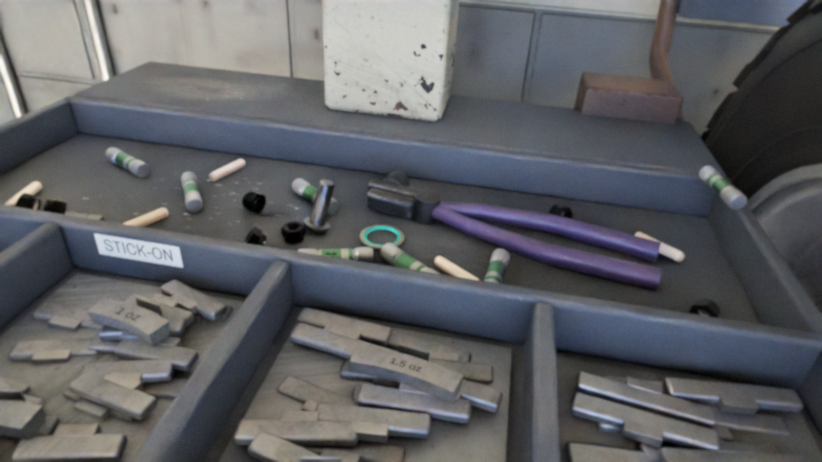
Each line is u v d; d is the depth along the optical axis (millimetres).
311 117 543
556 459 229
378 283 335
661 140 539
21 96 1099
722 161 569
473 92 920
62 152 535
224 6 925
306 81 639
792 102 448
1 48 1031
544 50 864
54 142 541
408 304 339
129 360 307
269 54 953
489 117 569
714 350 313
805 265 546
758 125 501
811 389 303
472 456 267
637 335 318
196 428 247
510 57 879
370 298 342
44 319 331
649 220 480
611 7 813
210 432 262
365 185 508
